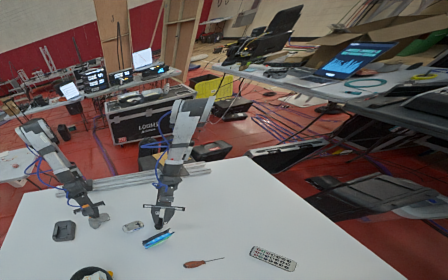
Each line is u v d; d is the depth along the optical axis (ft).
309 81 4.080
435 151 4.086
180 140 1.231
